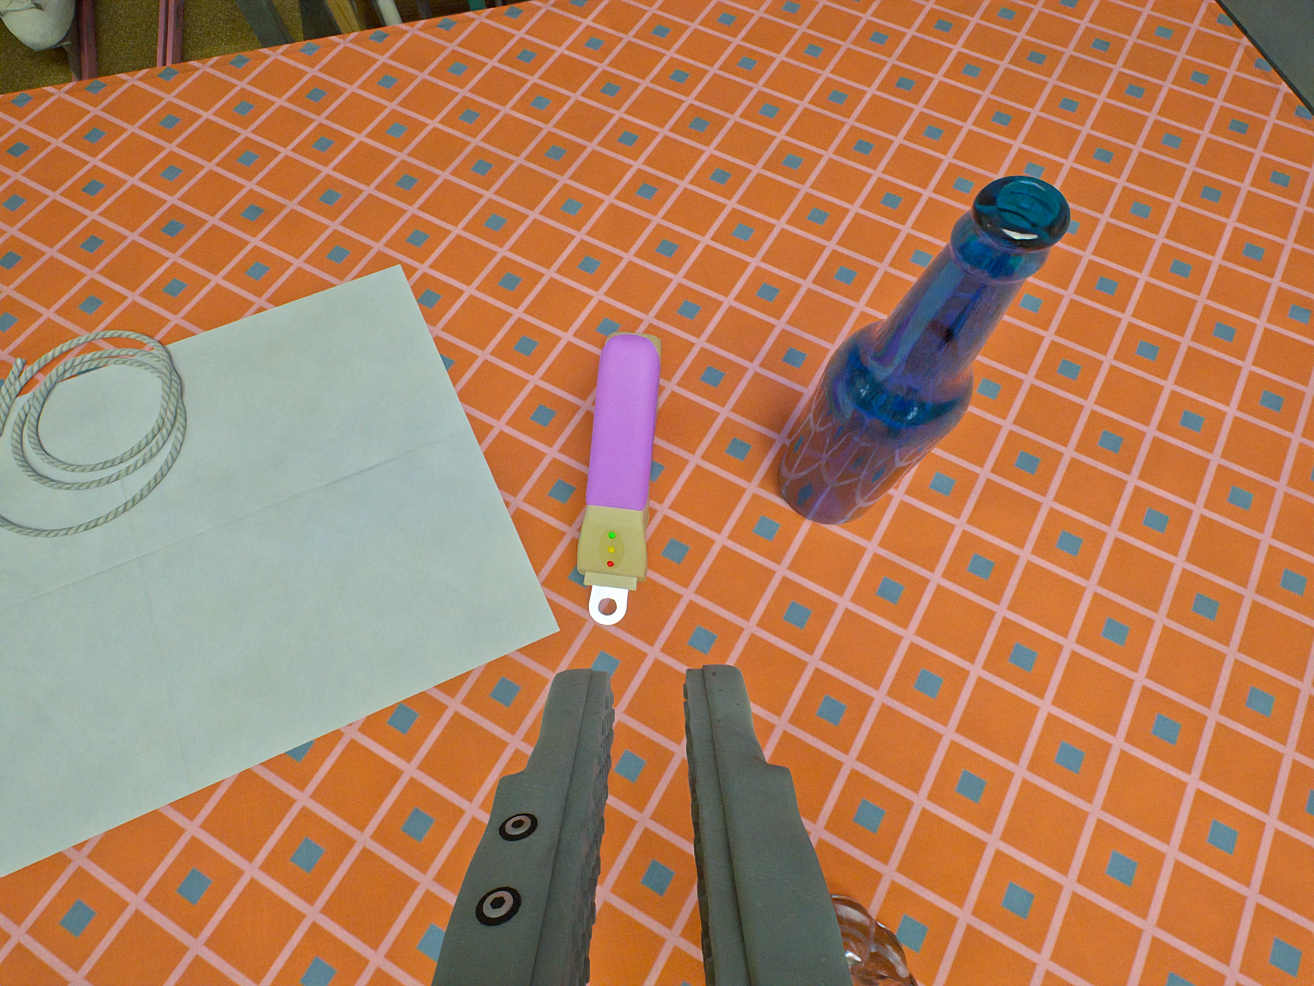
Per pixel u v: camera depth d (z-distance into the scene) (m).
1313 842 0.334
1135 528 0.392
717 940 0.071
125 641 0.371
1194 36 0.538
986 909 0.324
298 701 0.360
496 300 0.451
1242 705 0.357
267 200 0.483
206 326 0.445
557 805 0.091
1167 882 0.328
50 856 0.334
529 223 0.474
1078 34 0.540
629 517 0.343
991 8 0.551
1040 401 0.422
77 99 0.519
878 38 0.539
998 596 0.379
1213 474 0.404
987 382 0.427
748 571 0.384
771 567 0.385
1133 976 0.314
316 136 0.505
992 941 0.320
